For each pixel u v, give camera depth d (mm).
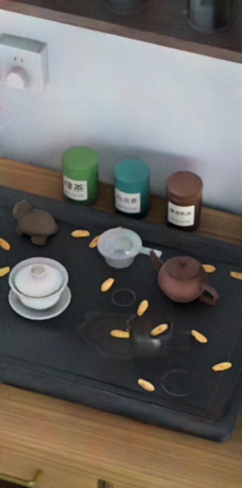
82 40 2498
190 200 2546
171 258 2459
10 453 2347
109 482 2357
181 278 2416
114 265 2504
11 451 2307
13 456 2351
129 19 2202
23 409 2322
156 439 2292
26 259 2515
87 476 2326
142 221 2576
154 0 2237
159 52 2464
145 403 2297
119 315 2435
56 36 2509
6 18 2515
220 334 2415
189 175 2571
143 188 2575
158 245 2554
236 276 2502
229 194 2655
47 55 2543
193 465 2260
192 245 2554
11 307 2437
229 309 2454
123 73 2523
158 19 2205
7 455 2354
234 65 2434
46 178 2692
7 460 2365
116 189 2584
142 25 2193
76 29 2484
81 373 2346
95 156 2595
